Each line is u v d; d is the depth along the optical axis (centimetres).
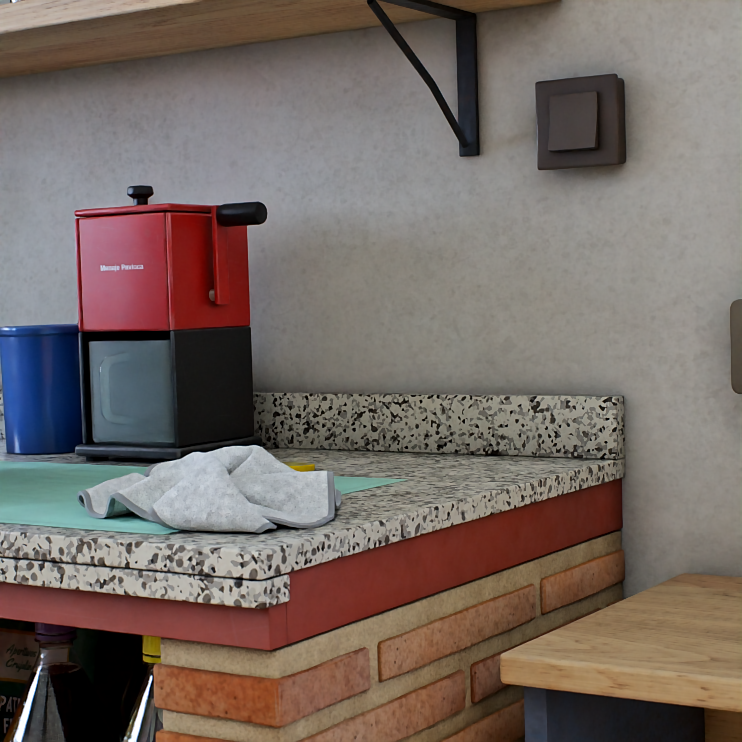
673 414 139.7
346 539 104.1
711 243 136.9
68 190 176.7
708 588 132.0
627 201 140.9
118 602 104.2
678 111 137.8
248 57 162.3
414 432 151.8
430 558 114.0
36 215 179.6
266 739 99.2
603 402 141.0
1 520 112.6
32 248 180.2
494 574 122.6
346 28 153.9
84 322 152.4
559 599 131.2
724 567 138.0
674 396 139.6
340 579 104.2
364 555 106.6
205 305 150.5
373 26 153.2
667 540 140.7
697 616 121.0
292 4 140.3
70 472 142.5
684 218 138.1
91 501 113.8
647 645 111.8
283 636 98.8
